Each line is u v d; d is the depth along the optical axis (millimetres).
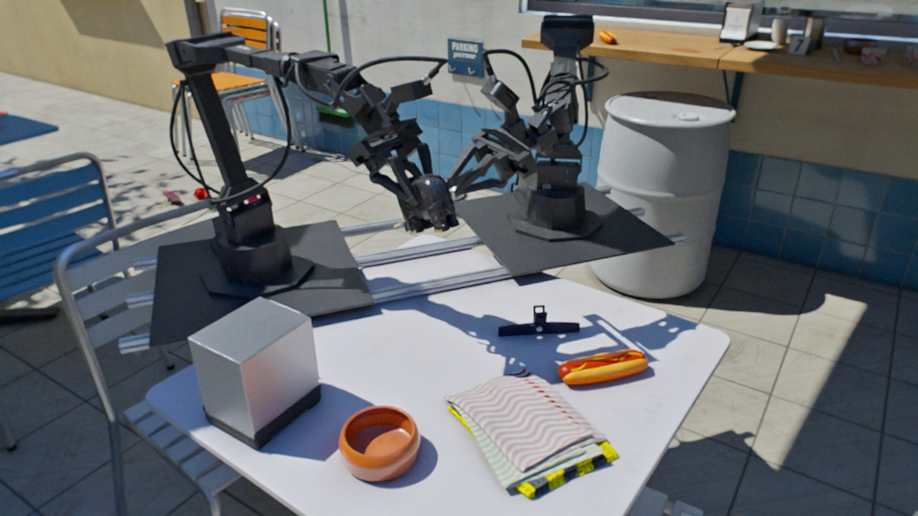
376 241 3098
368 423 923
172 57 1094
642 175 2382
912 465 1847
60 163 1798
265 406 891
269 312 935
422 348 1108
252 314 931
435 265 1365
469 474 862
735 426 1984
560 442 879
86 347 1367
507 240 1406
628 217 1506
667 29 2789
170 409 979
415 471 867
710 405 2067
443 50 3455
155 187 3724
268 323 910
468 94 3476
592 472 863
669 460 1863
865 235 2677
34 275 1981
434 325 1169
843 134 2582
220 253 1237
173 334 1105
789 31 2597
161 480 1815
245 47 1065
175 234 1494
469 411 934
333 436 926
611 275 2636
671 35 2728
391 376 1043
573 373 1000
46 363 2288
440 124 3653
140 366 2266
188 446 1335
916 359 2271
